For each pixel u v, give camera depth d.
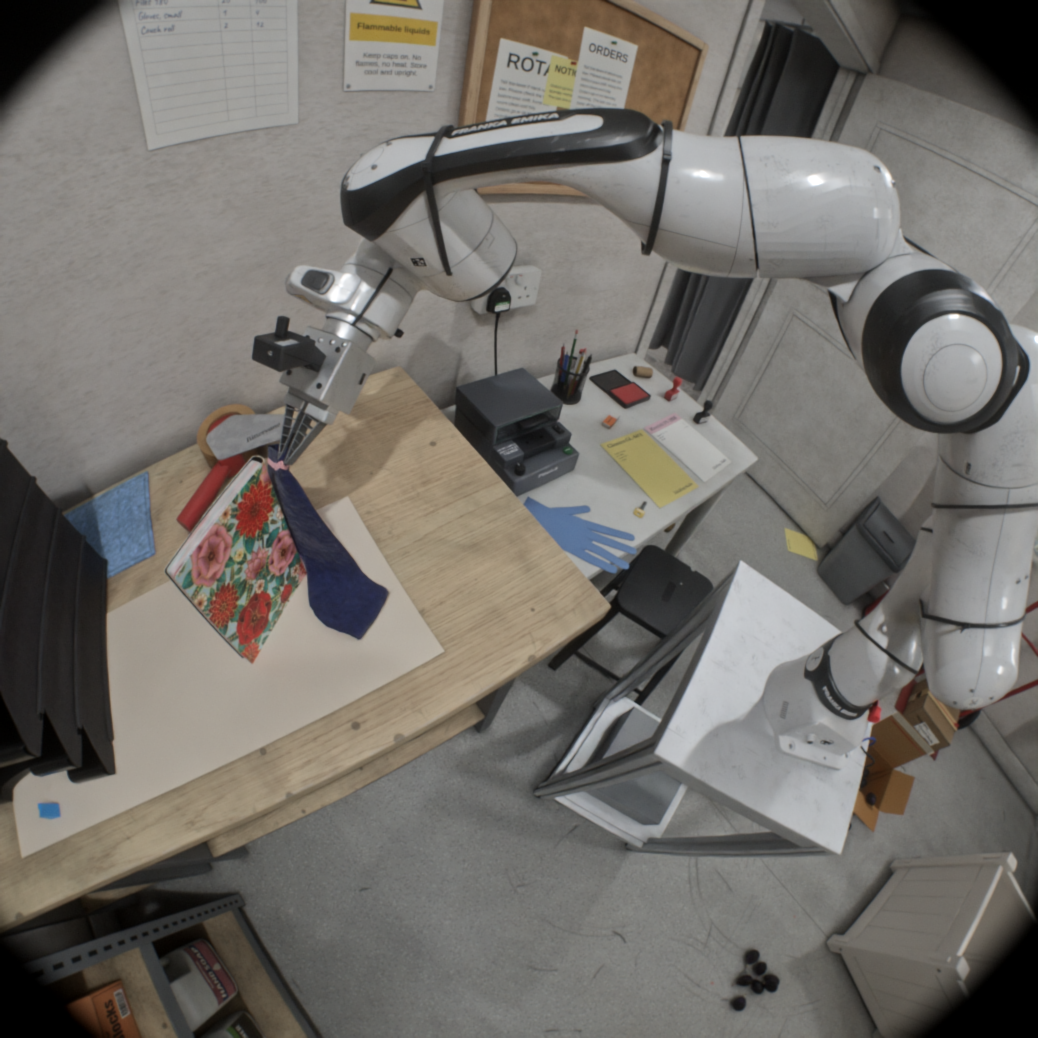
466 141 0.234
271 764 0.415
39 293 0.335
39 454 0.466
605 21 0.457
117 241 0.372
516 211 0.755
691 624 0.863
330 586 0.551
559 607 0.600
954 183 0.786
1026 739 1.137
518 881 1.025
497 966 0.845
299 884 0.909
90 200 0.310
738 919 0.949
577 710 1.390
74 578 0.405
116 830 0.309
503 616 0.581
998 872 0.621
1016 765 1.176
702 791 0.528
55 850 0.266
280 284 0.602
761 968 0.805
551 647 0.565
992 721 1.300
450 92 0.487
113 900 0.579
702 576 1.211
